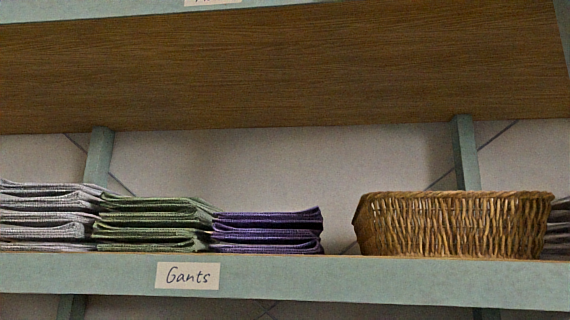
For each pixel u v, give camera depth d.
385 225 0.389
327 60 0.559
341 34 0.496
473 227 0.372
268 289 0.328
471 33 0.490
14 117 0.813
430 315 0.691
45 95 0.701
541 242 0.369
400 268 0.319
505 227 0.370
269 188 0.804
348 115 0.761
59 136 0.914
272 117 0.780
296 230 0.478
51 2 0.462
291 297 0.324
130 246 0.503
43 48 0.546
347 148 0.806
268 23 0.476
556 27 0.476
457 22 0.468
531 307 0.298
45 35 0.515
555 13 0.417
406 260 0.320
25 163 0.905
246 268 0.336
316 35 0.499
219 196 0.814
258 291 0.329
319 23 0.474
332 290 0.321
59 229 0.522
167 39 0.515
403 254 0.382
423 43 0.512
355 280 0.321
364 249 0.537
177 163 0.851
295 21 0.471
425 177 0.766
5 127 0.875
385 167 0.783
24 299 0.806
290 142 0.828
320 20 0.468
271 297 0.326
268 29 0.488
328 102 0.702
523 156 0.752
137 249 0.486
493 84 0.623
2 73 0.623
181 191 0.829
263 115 0.770
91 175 0.817
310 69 0.585
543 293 0.300
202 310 0.749
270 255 0.341
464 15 0.455
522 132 0.766
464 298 0.306
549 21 0.465
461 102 0.692
